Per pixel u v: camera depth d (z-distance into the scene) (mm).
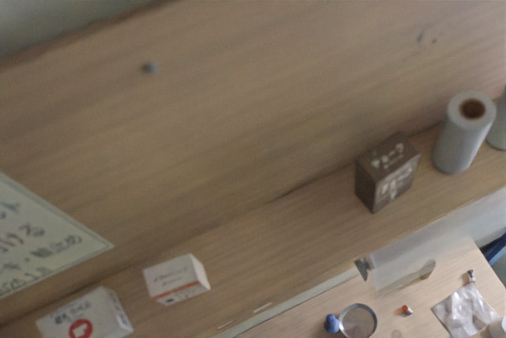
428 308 1164
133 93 324
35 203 376
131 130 354
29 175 346
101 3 268
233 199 524
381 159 487
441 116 586
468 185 570
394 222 558
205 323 525
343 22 358
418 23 402
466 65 503
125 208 441
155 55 304
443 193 568
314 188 576
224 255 551
